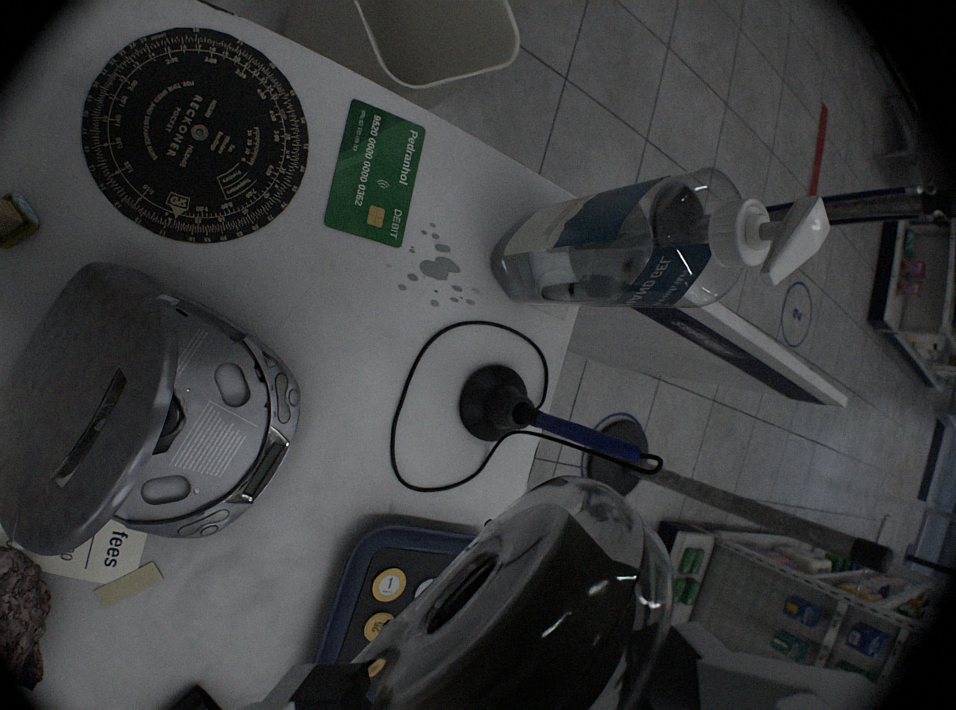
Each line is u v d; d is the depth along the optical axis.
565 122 1.472
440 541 0.361
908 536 4.269
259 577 0.306
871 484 3.295
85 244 0.236
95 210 0.236
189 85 0.246
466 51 0.920
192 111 0.249
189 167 0.254
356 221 0.304
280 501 0.307
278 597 0.314
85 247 0.236
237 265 0.275
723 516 2.233
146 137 0.240
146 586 0.272
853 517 3.193
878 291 2.781
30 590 0.222
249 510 0.298
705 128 1.799
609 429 1.723
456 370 0.356
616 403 1.752
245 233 0.274
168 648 0.283
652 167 1.681
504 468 0.390
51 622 0.247
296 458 0.308
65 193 0.227
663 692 0.070
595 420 1.712
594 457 1.703
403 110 0.309
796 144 2.151
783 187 2.126
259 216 0.276
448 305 0.345
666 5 1.622
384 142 0.305
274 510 0.306
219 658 0.300
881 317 2.738
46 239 0.226
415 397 0.343
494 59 0.860
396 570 0.347
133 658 0.273
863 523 3.343
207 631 0.294
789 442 2.466
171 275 0.259
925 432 3.983
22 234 0.216
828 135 2.313
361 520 0.336
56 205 0.226
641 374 1.795
